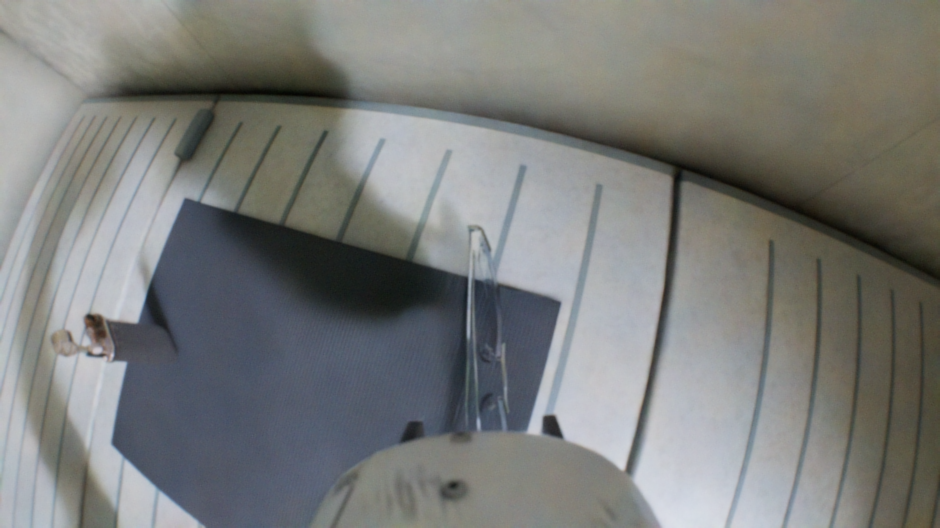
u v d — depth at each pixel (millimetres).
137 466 154
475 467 52
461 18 150
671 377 162
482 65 181
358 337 174
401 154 206
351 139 212
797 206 193
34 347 186
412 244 188
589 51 149
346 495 51
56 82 248
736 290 171
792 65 106
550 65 167
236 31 178
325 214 198
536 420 161
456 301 176
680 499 143
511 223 189
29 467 152
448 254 186
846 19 74
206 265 191
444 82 203
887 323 155
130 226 211
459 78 196
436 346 170
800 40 94
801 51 98
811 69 102
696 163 201
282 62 208
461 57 178
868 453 133
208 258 192
